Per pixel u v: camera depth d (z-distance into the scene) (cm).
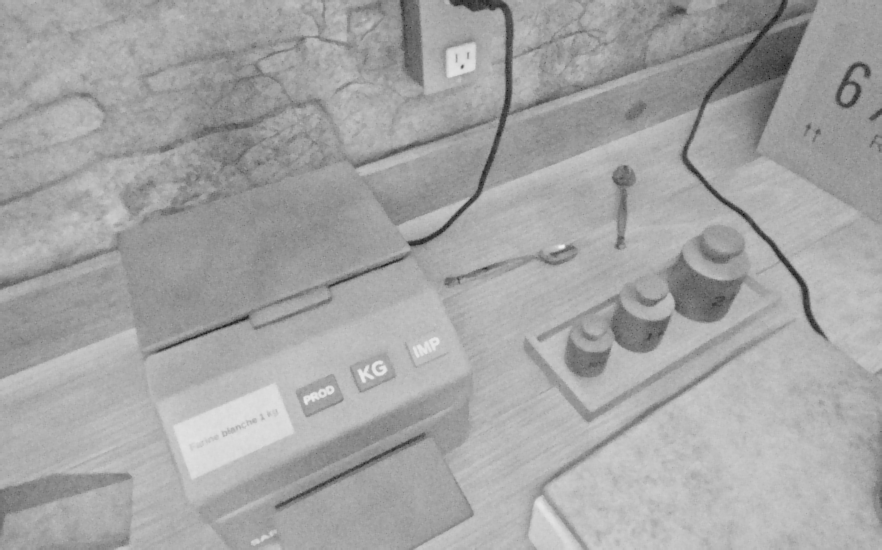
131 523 47.8
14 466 51.4
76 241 55.6
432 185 71.1
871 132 68.1
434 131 70.2
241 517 40.8
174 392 38.8
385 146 68.4
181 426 38.2
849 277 65.5
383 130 66.9
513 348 59.4
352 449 42.2
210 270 45.5
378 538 41.1
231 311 42.6
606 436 52.7
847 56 67.1
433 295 44.6
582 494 39.2
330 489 43.6
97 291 56.9
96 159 52.8
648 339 56.1
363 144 66.7
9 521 47.9
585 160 81.3
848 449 41.1
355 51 58.5
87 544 44.7
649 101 82.6
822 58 69.5
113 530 47.3
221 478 37.9
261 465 38.7
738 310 61.4
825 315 61.9
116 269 56.5
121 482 50.1
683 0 72.6
